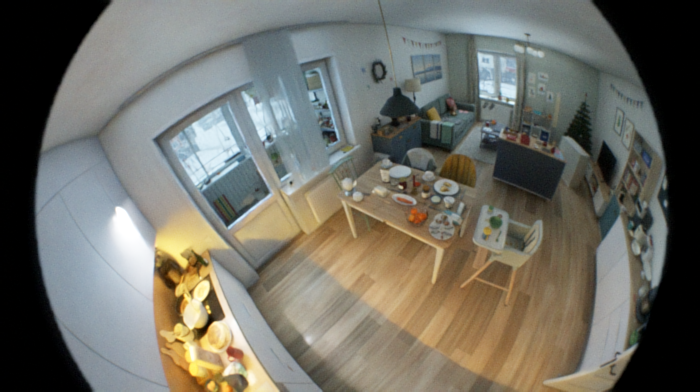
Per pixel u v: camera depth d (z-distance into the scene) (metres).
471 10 1.126
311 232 2.890
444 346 1.415
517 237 1.431
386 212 1.838
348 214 2.336
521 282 1.571
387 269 2.211
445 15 1.567
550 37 0.962
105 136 0.604
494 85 3.807
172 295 1.275
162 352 0.616
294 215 2.753
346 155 2.791
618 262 0.539
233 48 1.223
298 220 2.764
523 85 2.947
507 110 3.807
